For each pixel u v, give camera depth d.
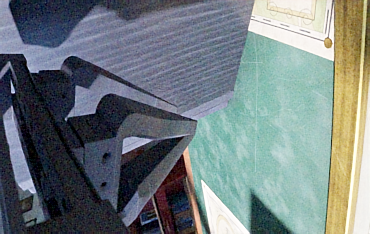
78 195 0.063
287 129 0.275
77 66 0.127
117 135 0.090
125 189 0.116
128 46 0.219
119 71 0.232
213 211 0.596
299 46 0.225
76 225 0.055
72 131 0.088
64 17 0.173
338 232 0.218
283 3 0.227
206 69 0.294
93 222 0.057
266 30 0.259
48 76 0.125
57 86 0.121
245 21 0.273
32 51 0.176
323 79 0.212
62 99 0.126
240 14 0.262
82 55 0.201
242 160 0.393
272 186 0.335
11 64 0.133
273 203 0.344
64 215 0.057
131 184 0.116
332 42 0.193
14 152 0.227
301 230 0.300
